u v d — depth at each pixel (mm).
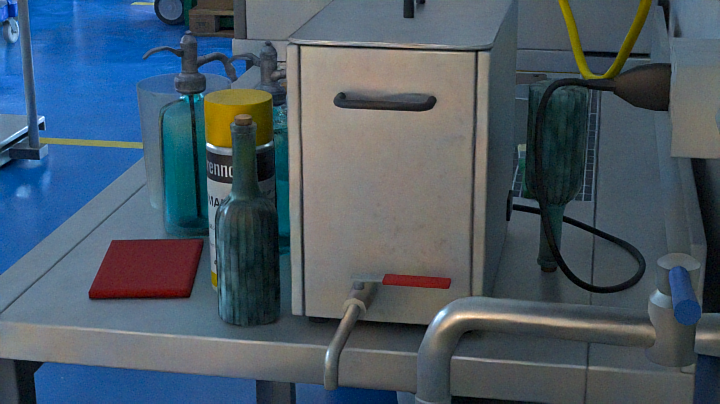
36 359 1239
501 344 1180
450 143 1132
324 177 1163
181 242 1415
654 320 809
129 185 1631
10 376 1262
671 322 801
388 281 1145
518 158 1699
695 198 1197
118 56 6593
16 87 5966
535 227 1478
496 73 1165
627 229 1471
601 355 1157
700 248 1083
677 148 1111
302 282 1201
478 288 1169
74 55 6621
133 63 6437
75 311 1255
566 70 2398
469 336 1197
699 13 1621
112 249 1395
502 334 1201
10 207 4342
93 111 5545
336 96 1122
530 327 825
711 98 1093
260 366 1196
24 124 4890
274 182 1275
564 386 1146
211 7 7059
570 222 1420
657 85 1178
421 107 1096
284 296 1289
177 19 7371
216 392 3056
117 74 6208
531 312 825
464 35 1148
